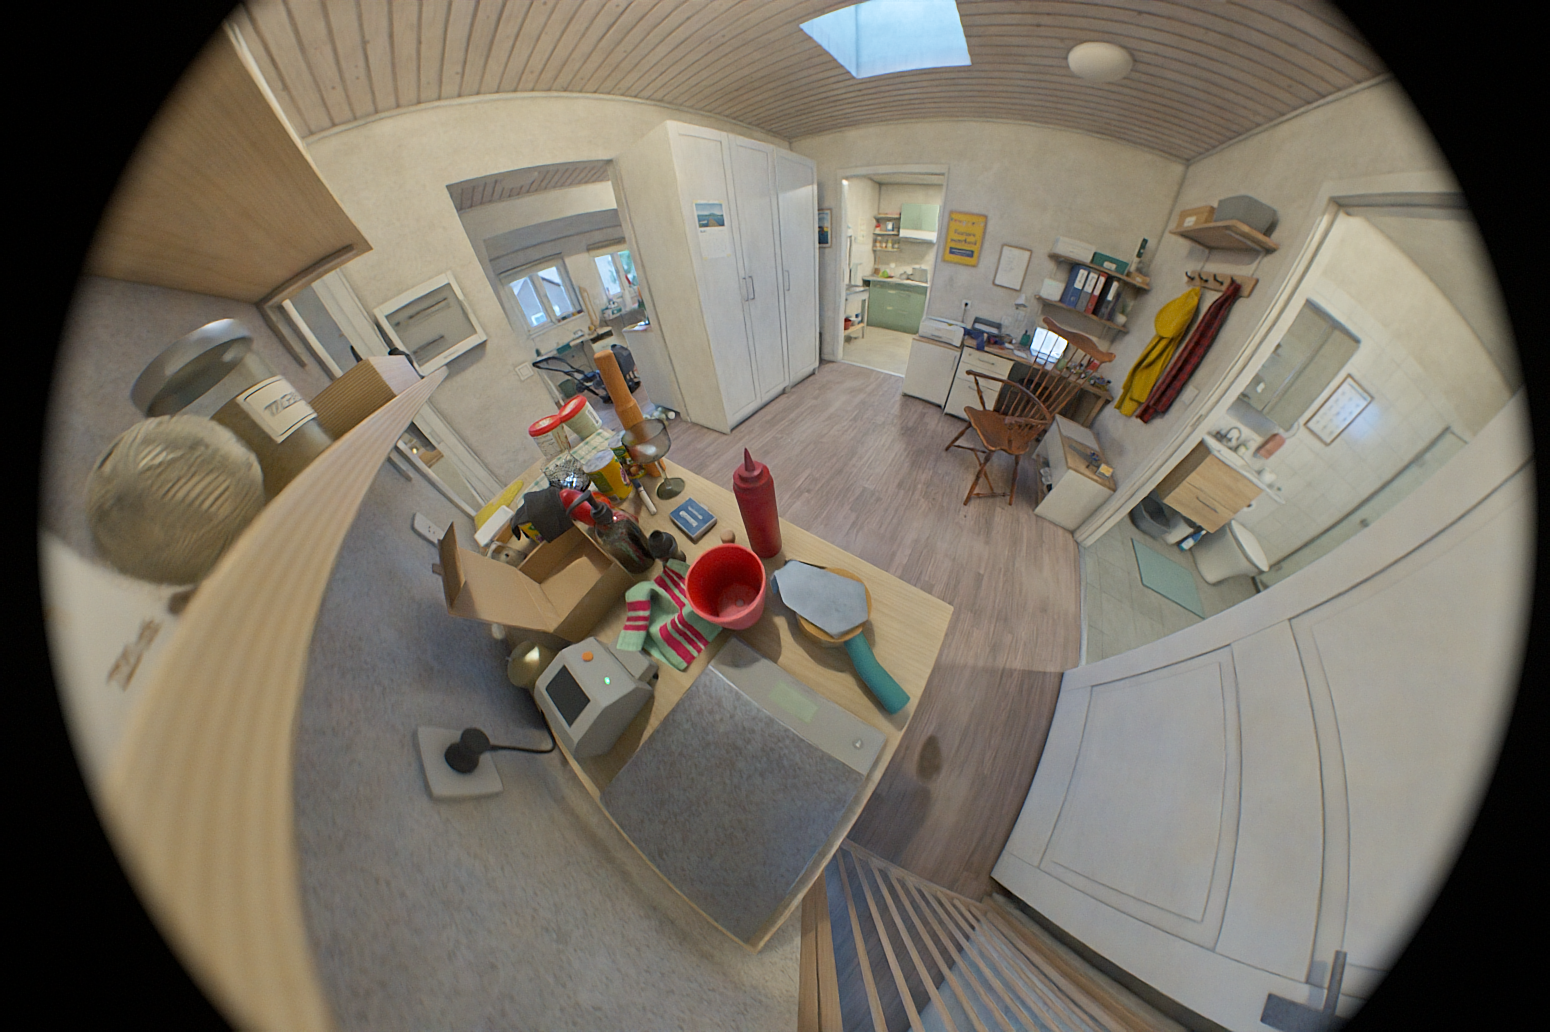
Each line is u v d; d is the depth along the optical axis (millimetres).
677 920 139
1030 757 746
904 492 1735
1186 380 604
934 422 2252
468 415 981
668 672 346
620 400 451
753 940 135
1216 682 251
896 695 279
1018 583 1261
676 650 354
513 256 1969
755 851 186
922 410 2387
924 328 2037
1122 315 1063
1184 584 1004
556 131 527
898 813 720
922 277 3374
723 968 102
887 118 1032
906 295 3613
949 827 652
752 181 1144
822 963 150
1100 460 1228
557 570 458
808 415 2383
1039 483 1643
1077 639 1010
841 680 331
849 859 630
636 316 3900
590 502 334
